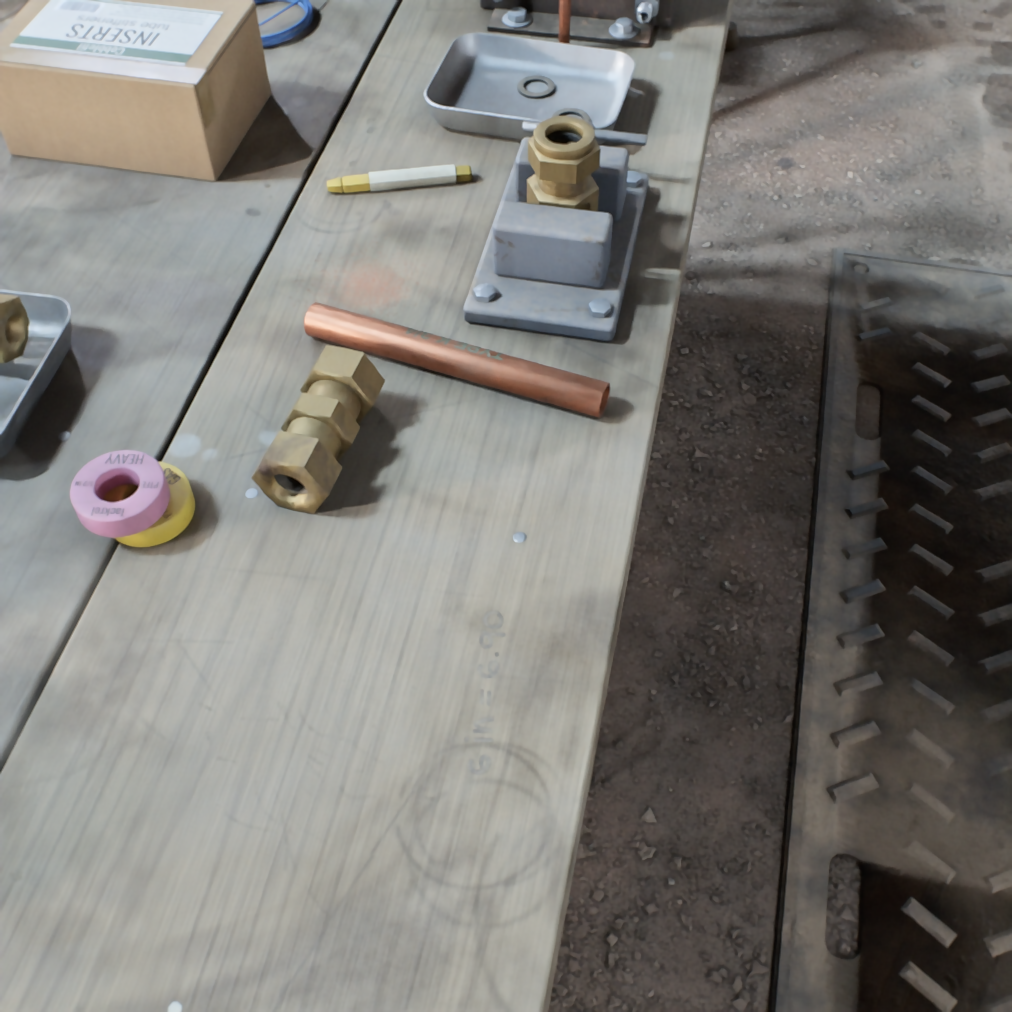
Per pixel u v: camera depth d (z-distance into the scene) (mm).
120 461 673
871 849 1448
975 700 1575
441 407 739
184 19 879
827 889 1418
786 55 2571
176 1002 518
